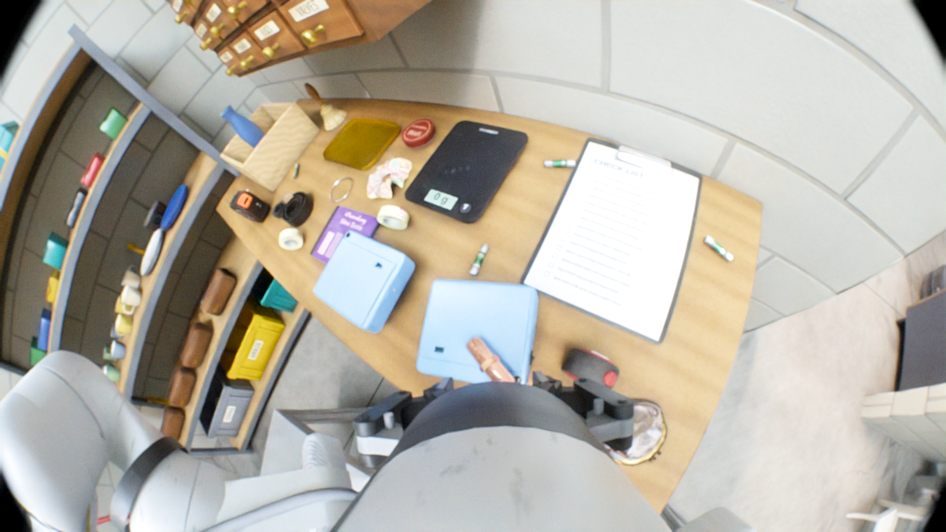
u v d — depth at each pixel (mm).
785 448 677
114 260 689
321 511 96
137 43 411
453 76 548
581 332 393
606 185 455
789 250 394
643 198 429
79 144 373
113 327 647
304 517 91
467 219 485
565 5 295
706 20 201
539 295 428
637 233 413
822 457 563
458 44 456
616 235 422
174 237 723
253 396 1331
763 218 393
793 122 219
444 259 491
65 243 355
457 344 331
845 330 704
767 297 553
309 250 595
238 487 95
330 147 713
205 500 77
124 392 591
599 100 429
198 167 850
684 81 299
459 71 528
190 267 1090
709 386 313
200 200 772
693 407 311
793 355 803
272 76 868
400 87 662
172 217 714
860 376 587
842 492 413
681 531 52
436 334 342
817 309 808
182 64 653
